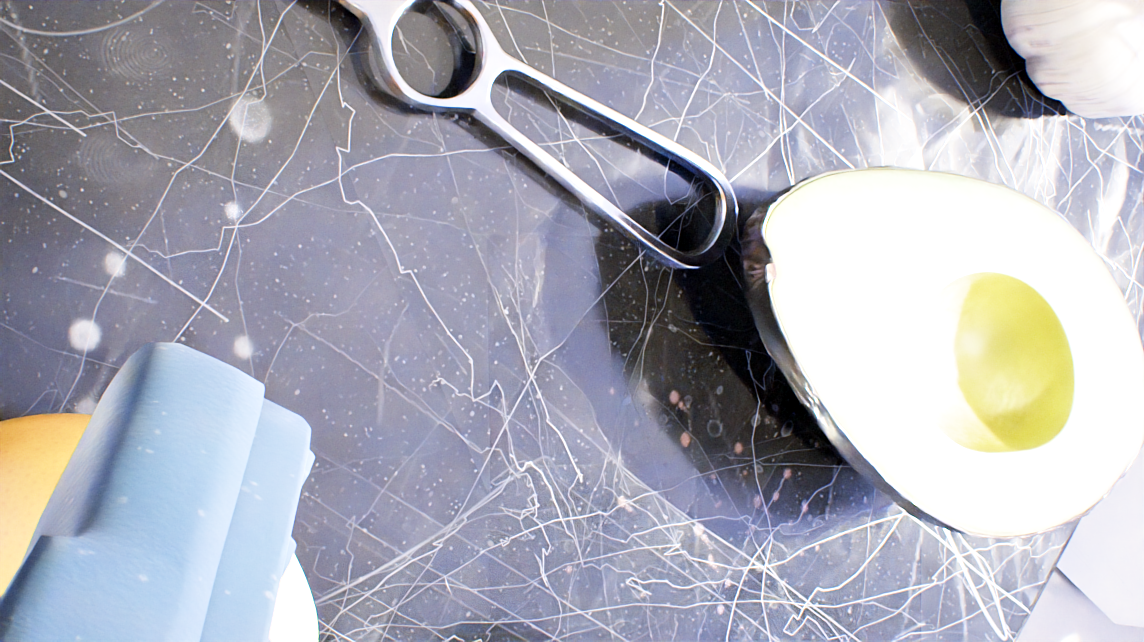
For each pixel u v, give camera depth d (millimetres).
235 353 304
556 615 333
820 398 323
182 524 82
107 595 75
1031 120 394
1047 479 345
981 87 387
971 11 387
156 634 74
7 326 284
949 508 334
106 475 84
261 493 89
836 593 364
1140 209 411
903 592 373
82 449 89
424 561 320
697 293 349
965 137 384
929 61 380
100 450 86
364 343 315
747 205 356
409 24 321
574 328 336
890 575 371
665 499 345
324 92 313
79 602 74
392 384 318
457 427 324
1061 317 348
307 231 310
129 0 295
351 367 314
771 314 321
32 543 92
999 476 339
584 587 336
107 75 293
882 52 374
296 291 309
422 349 321
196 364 94
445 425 323
